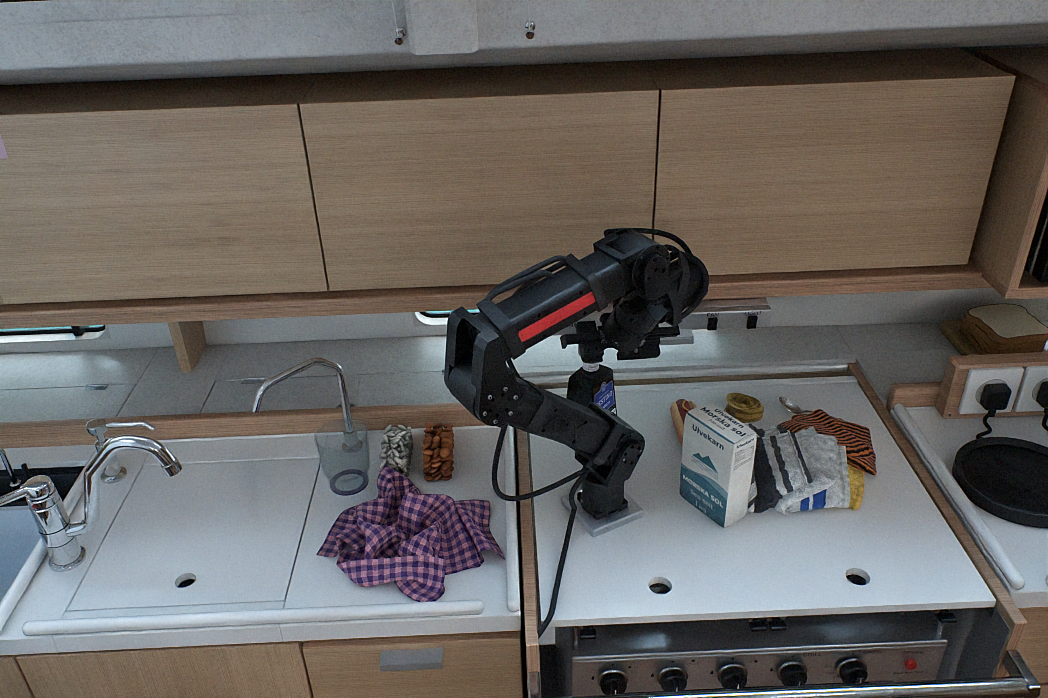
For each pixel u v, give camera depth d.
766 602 1.129
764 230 1.404
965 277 1.448
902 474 1.333
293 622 1.118
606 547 1.220
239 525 1.280
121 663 1.148
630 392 1.539
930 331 1.672
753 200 1.377
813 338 1.663
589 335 1.213
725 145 1.329
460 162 1.329
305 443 1.441
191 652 1.142
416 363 1.629
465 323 1.050
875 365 1.579
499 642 1.151
